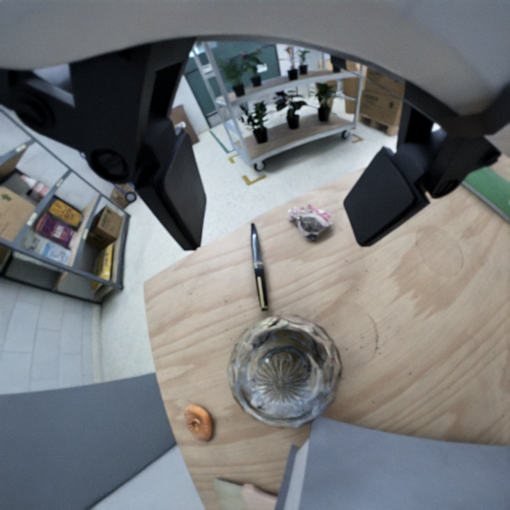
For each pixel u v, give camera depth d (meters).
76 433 0.226
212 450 0.123
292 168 1.386
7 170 0.521
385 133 1.367
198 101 2.054
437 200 0.186
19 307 0.538
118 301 1.249
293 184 1.285
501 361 0.071
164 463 0.355
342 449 0.072
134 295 1.219
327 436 0.085
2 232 0.404
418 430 0.081
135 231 1.651
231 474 0.104
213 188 1.544
